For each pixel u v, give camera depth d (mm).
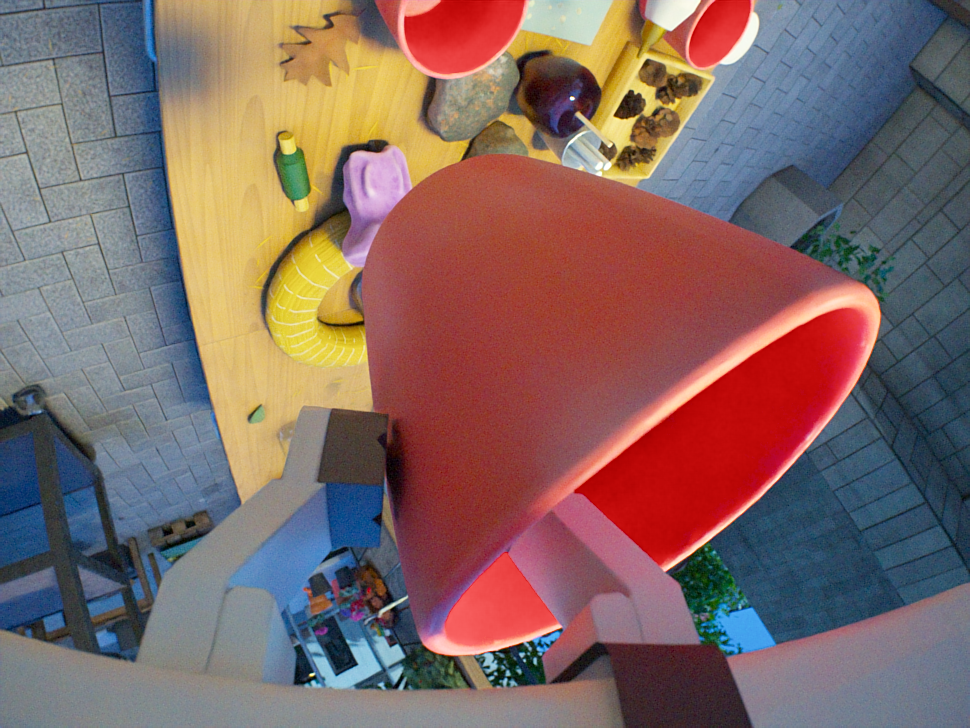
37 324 1155
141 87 859
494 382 60
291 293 510
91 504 2106
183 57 286
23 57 645
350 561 2313
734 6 417
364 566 1819
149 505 2478
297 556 62
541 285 65
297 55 329
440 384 69
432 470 64
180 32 269
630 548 60
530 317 62
